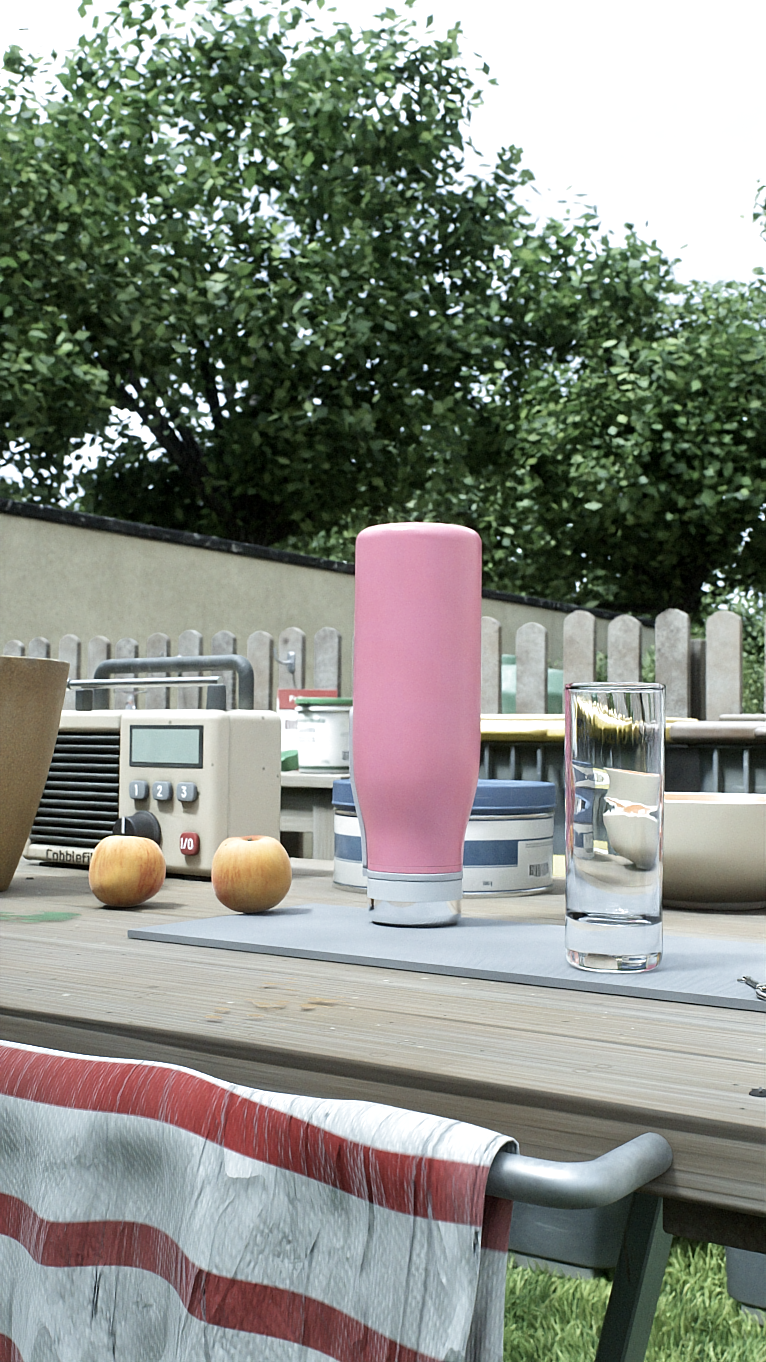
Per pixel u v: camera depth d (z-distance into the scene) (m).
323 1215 0.429
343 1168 0.421
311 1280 0.431
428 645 0.786
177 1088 0.461
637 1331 1.025
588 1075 0.465
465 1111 0.461
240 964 0.686
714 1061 0.488
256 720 1.105
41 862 1.197
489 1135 0.404
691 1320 2.188
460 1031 0.533
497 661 3.283
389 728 0.787
